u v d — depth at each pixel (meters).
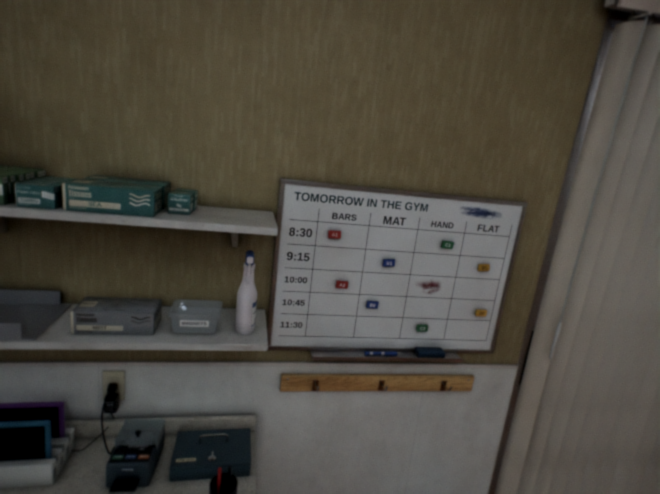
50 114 1.237
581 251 1.637
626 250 1.645
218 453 1.395
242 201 1.400
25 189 1.055
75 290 1.379
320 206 1.440
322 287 1.520
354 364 1.630
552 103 1.507
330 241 1.480
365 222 1.485
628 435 1.926
